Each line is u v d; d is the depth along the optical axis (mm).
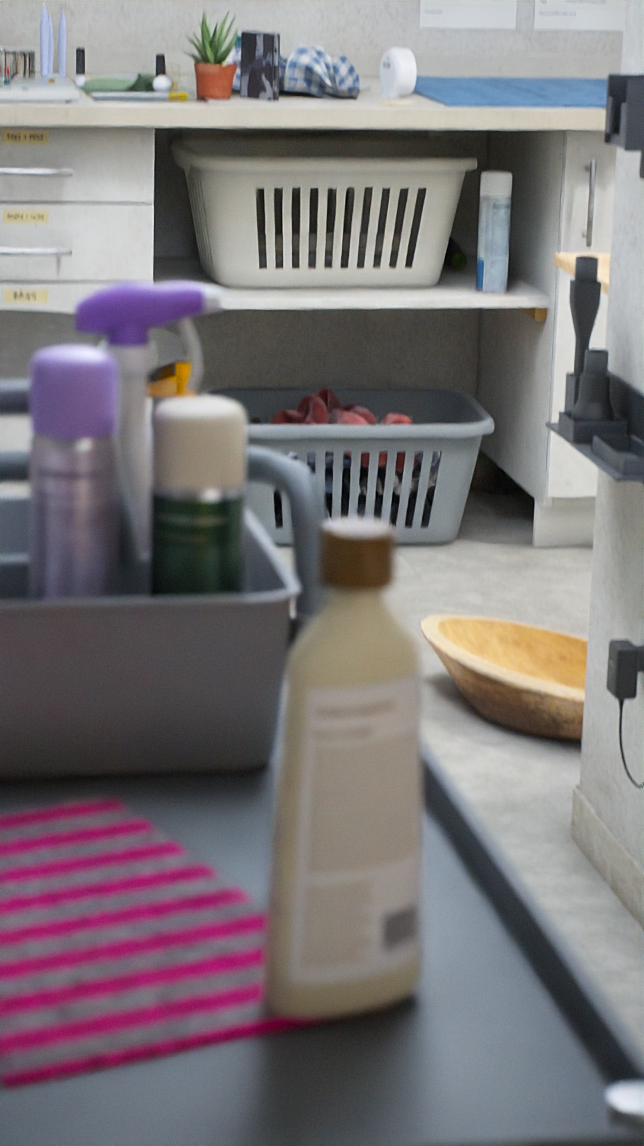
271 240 5311
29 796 1524
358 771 1210
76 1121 1142
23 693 1528
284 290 5356
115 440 1553
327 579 1197
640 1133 1095
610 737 3736
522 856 3831
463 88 5446
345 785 1210
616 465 3432
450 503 5463
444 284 5483
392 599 5109
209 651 1540
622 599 3667
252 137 5593
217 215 5295
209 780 1559
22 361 3860
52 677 1528
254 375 5855
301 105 5064
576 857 3833
